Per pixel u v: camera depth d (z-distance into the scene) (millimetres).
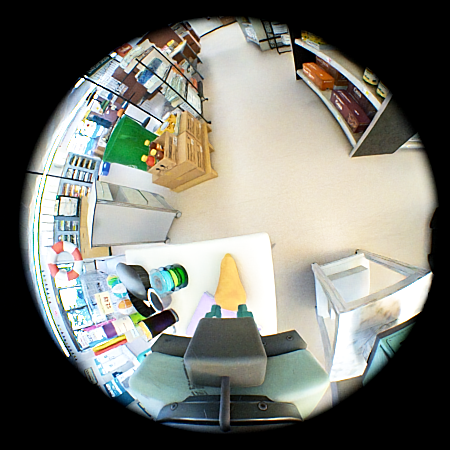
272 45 762
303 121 823
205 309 302
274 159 952
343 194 720
